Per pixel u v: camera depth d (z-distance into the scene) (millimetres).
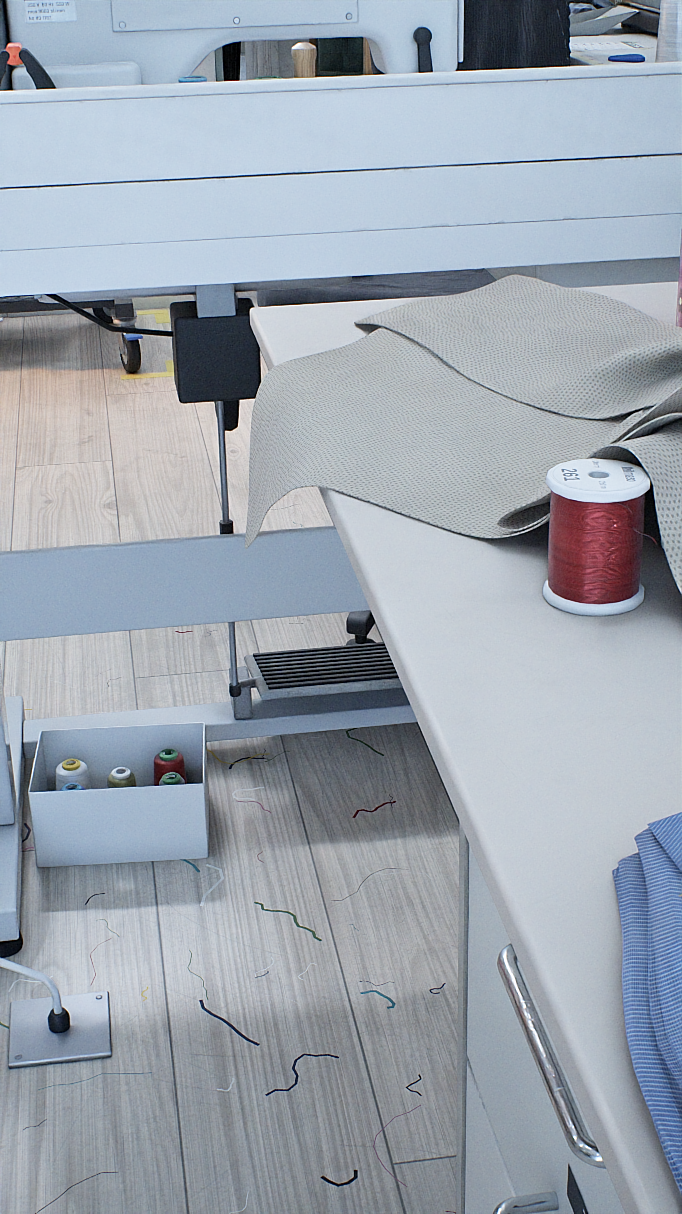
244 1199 1464
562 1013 381
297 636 2505
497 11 2427
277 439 786
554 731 501
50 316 4266
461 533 644
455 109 1460
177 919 1850
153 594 1812
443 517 659
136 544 1788
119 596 1807
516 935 415
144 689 2358
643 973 380
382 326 897
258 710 2173
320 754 2178
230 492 3071
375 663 2131
